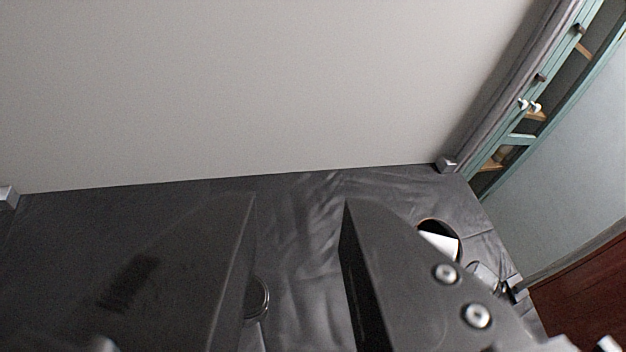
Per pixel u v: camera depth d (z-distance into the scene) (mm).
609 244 623
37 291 266
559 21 324
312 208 503
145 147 385
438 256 69
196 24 267
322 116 448
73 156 341
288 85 380
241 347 324
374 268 64
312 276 419
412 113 499
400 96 455
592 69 580
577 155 755
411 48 375
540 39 378
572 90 669
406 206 556
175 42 275
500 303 52
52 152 316
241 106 386
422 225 477
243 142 445
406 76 420
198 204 452
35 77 221
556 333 788
